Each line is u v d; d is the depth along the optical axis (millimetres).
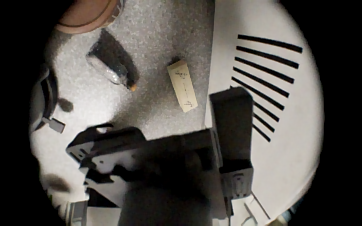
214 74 283
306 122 118
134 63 261
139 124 336
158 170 61
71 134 295
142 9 217
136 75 274
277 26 129
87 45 219
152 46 254
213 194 69
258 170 199
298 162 131
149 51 258
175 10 232
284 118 145
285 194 151
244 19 174
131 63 259
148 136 364
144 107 316
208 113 342
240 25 184
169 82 302
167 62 279
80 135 88
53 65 215
